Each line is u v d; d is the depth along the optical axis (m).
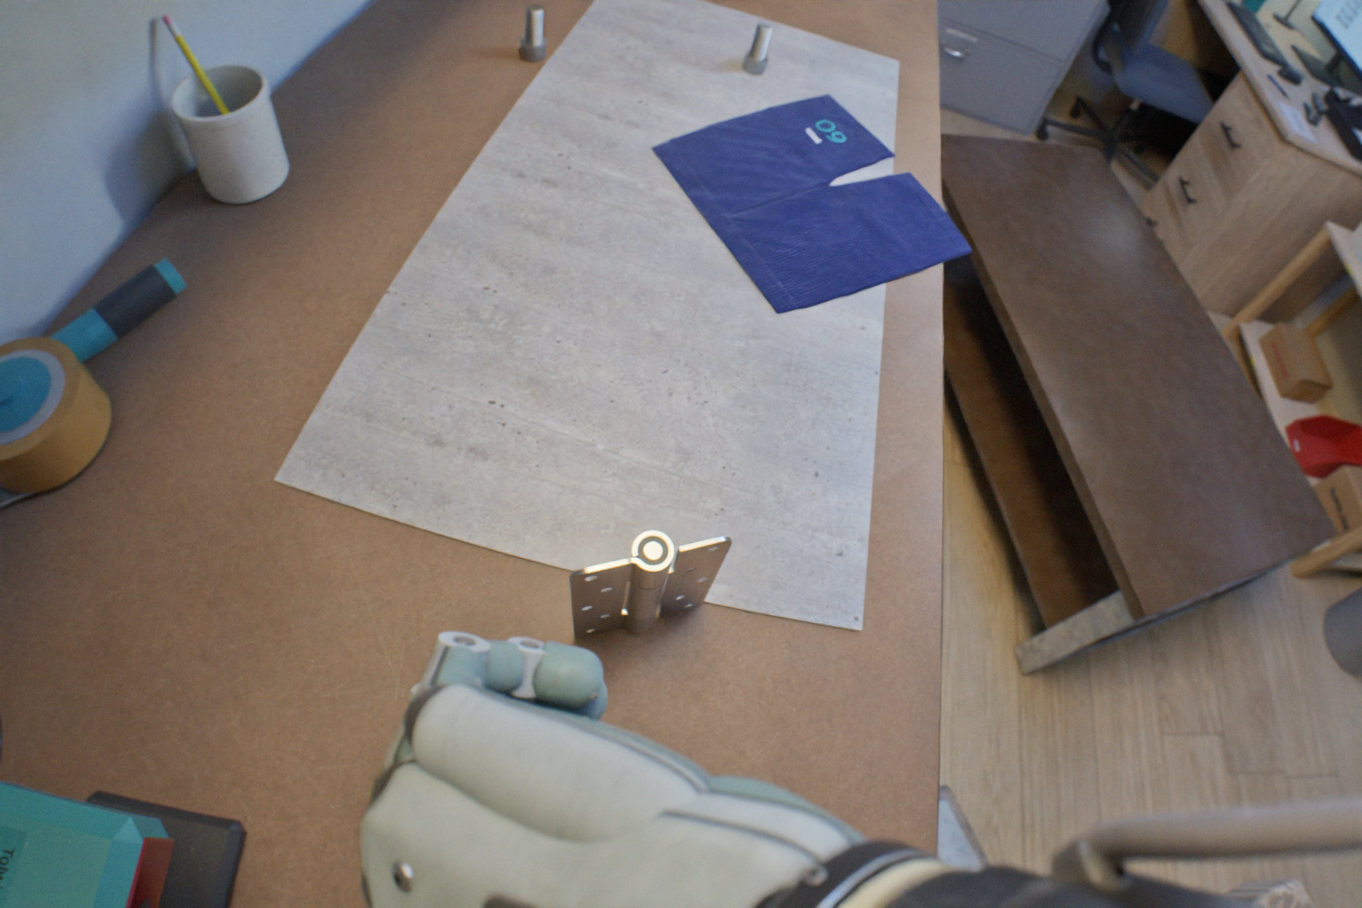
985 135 2.727
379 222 0.590
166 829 0.264
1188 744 1.366
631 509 0.501
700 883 0.091
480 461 0.486
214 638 0.346
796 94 0.913
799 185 0.791
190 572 0.364
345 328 0.515
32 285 0.408
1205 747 1.369
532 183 0.677
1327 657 1.610
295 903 0.277
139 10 0.455
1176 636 1.544
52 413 0.341
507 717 0.118
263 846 0.289
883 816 0.411
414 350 0.523
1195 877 1.168
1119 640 1.500
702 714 0.424
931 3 1.236
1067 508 1.513
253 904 0.268
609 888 0.093
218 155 0.505
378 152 0.641
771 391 0.609
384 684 0.371
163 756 0.295
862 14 1.125
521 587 0.441
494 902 0.095
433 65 0.746
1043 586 1.368
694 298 0.648
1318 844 0.063
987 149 1.839
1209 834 0.070
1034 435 1.623
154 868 0.185
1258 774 1.351
